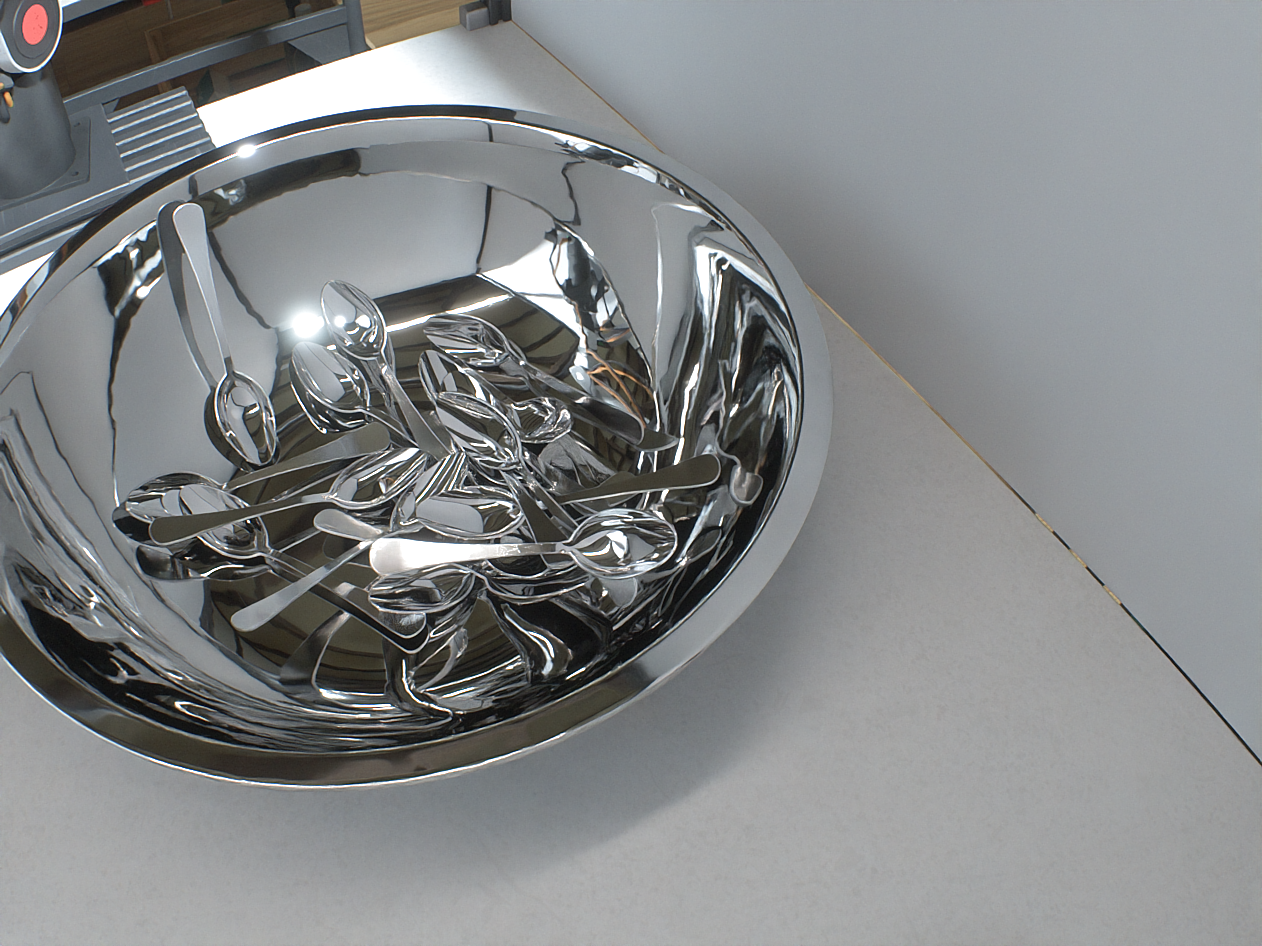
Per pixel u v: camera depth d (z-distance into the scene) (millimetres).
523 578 475
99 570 466
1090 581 518
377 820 437
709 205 519
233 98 796
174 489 525
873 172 553
